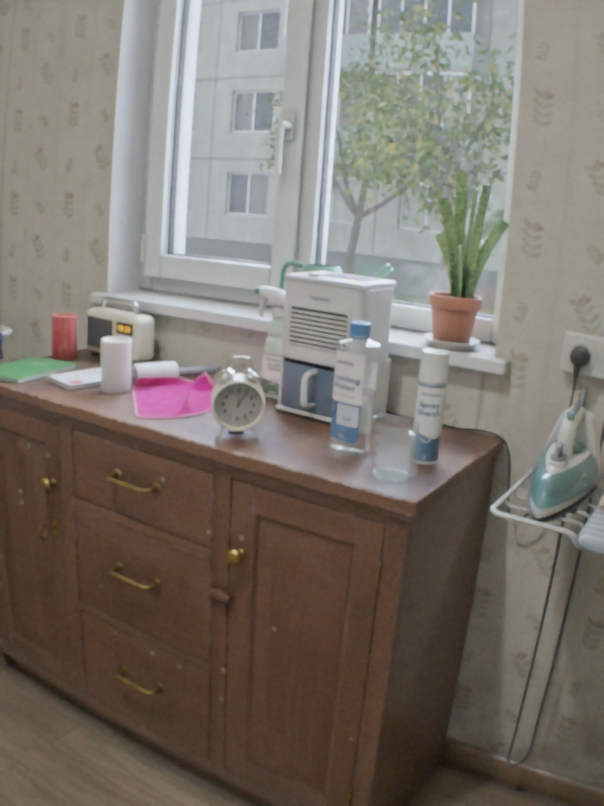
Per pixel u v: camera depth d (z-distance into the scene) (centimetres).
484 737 175.5
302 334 156.2
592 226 140.0
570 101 136.4
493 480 161.9
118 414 154.4
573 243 142.7
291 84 178.2
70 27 199.5
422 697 153.0
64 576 174.8
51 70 206.5
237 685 151.9
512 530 161.8
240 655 149.5
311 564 135.5
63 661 183.6
